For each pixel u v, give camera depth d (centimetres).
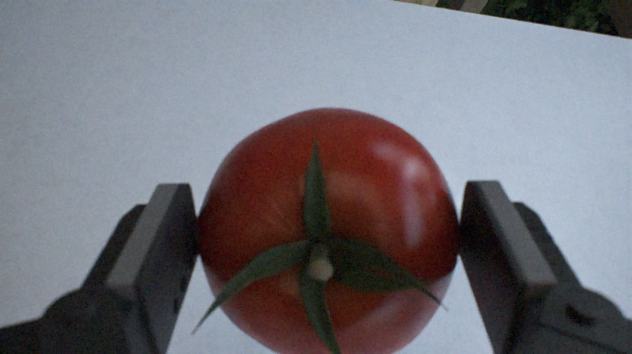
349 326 10.7
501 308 9.5
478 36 39.0
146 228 10.2
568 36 41.8
